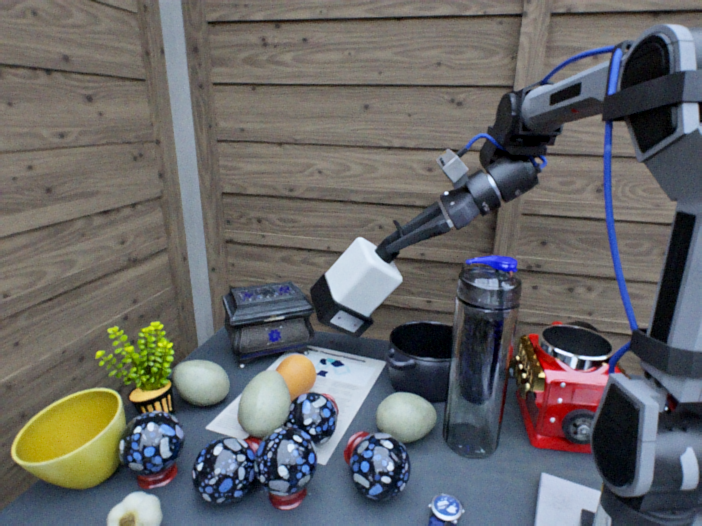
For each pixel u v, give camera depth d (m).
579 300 0.804
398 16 0.725
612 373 0.379
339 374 0.679
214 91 0.844
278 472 0.418
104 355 0.750
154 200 0.834
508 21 0.694
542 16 0.665
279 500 0.443
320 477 0.487
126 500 0.407
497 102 0.733
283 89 0.812
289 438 0.436
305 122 0.821
